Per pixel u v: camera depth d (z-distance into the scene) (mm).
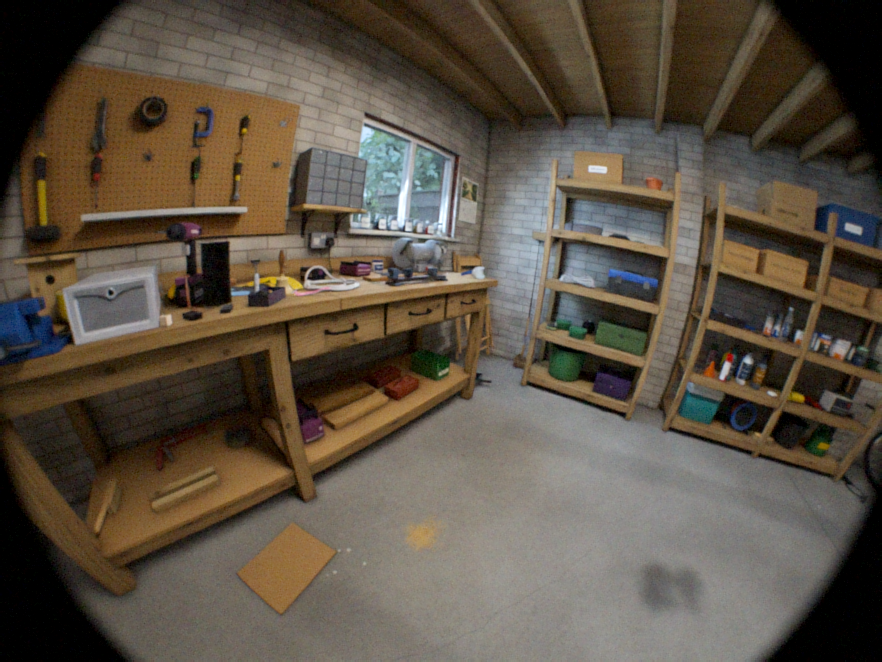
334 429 1240
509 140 2399
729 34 472
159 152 599
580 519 1016
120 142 452
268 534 780
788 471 929
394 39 1182
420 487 1212
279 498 974
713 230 1506
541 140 2215
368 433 1263
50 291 312
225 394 1152
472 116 2196
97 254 518
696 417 1557
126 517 423
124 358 392
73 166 341
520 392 2235
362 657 429
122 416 676
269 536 773
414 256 1763
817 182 792
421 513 1058
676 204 1361
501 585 727
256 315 671
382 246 1841
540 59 1266
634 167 1793
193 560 535
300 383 1557
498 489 1230
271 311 708
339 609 573
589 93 1528
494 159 2546
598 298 1855
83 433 473
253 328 712
